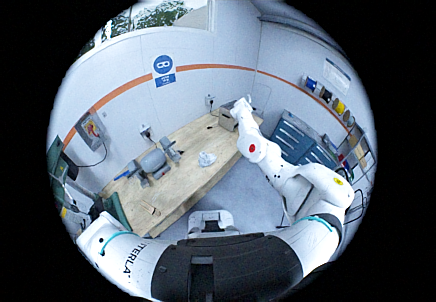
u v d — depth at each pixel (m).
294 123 1.127
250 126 0.360
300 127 1.080
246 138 0.322
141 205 0.475
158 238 0.881
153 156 0.534
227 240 0.080
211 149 0.812
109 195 0.456
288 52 0.643
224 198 1.370
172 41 0.342
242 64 1.025
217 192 1.432
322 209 0.053
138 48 0.229
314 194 0.092
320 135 1.044
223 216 0.898
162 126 0.811
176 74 0.589
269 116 1.823
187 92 0.790
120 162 0.601
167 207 0.506
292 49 0.539
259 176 1.599
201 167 0.699
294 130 1.175
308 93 0.885
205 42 0.496
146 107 0.584
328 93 0.465
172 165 0.704
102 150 0.409
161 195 0.552
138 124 0.606
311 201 0.093
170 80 0.587
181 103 0.822
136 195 0.521
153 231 0.788
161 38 0.271
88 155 0.294
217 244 0.071
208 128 0.959
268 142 0.272
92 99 0.192
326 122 0.832
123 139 0.550
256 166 1.733
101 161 0.390
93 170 0.359
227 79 1.049
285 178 0.176
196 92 0.865
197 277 0.066
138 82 0.413
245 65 1.082
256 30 0.568
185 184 0.616
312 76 0.621
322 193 0.070
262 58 1.076
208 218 1.005
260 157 0.256
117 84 0.299
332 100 0.476
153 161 0.530
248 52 0.902
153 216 0.453
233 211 1.238
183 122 0.988
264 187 1.462
